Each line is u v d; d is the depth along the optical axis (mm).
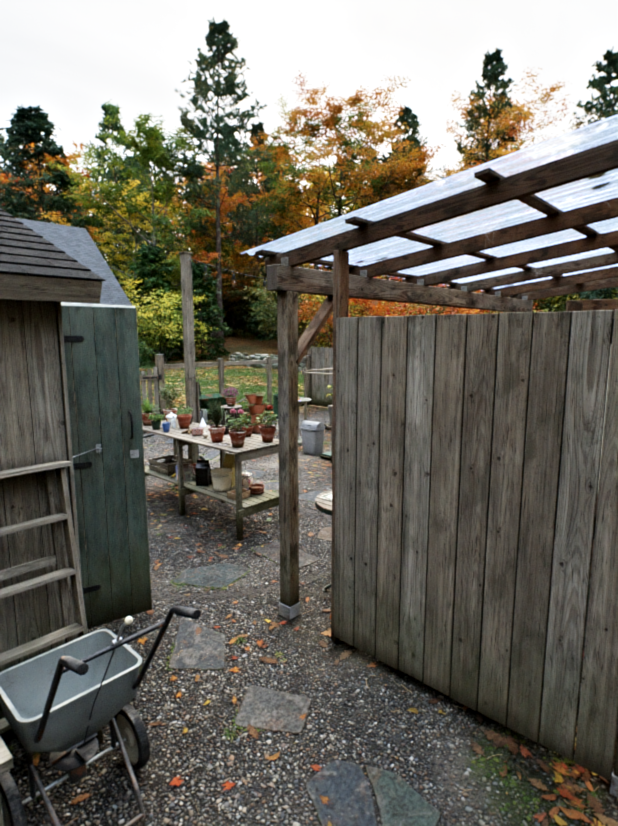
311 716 2339
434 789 1963
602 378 1780
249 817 1849
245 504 4378
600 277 4400
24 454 2109
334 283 2585
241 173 48912
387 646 2589
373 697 2464
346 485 2657
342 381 2596
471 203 2077
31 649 1982
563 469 1904
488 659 2206
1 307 1991
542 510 1975
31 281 1911
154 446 8068
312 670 2662
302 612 3224
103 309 2819
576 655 1948
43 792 1722
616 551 1812
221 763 2076
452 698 2356
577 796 1930
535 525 2000
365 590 2648
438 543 2313
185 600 3362
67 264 2161
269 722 2291
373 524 2562
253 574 3736
